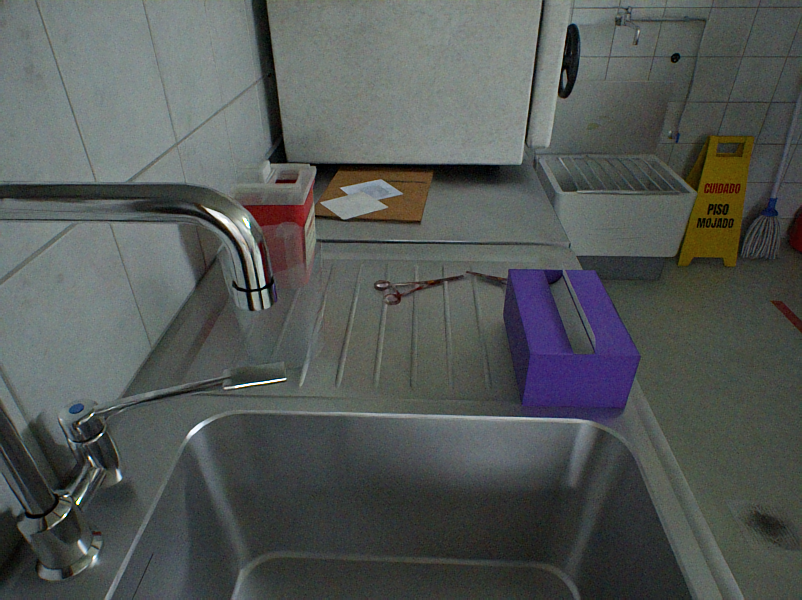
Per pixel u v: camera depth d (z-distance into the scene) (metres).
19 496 0.392
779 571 1.346
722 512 1.488
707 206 2.537
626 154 2.691
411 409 0.589
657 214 2.292
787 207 2.814
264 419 0.593
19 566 0.440
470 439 0.594
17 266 0.447
